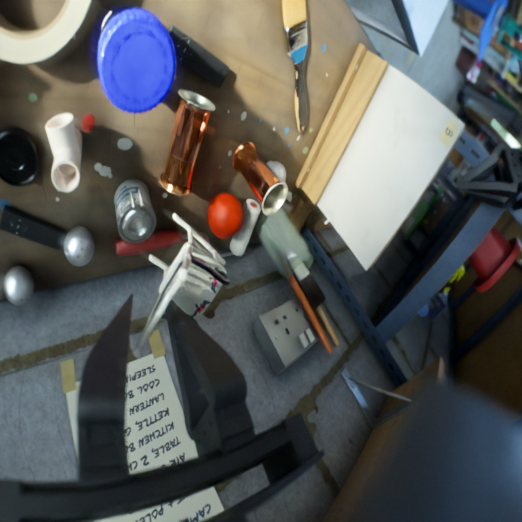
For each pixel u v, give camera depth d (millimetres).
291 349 362
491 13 715
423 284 399
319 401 363
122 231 236
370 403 406
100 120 180
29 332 202
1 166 122
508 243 301
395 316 456
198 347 110
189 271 169
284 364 339
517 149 148
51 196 184
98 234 257
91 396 59
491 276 318
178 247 380
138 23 88
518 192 169
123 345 87
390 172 338
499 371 403
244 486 235
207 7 173
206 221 384
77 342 237
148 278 355
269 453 92
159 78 116
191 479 66
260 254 533
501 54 1348
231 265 467
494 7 685
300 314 422
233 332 374
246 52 231
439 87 2735
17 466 119
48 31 92
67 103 147
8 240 165
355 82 344
